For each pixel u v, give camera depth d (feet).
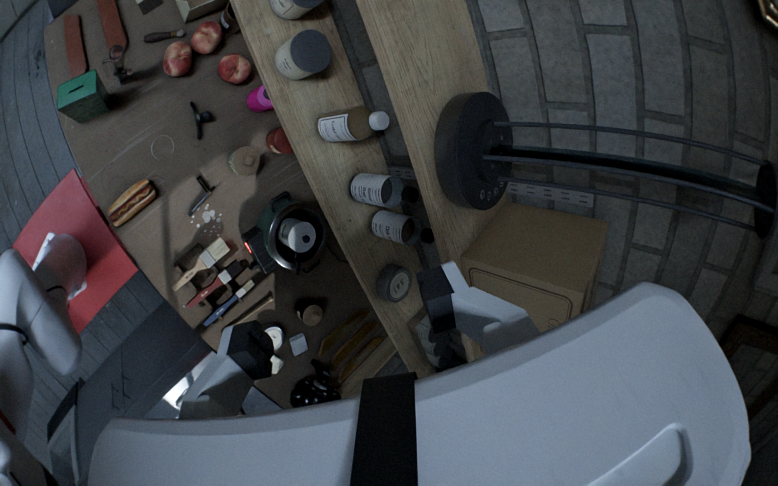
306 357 3.659
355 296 4.056
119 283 1.901
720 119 0.620
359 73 1.949
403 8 0.893
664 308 0.178
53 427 1.902
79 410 2.372
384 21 0.856
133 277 4.078
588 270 1.126
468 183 1.179
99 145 1.590
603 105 1.053
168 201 2.194
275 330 3.123
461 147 1.101
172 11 1.664
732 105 0.528
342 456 0.167
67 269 1.220
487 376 0.194
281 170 2.949
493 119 1.176
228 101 2.374
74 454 1.519
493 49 1.253
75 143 1.396
